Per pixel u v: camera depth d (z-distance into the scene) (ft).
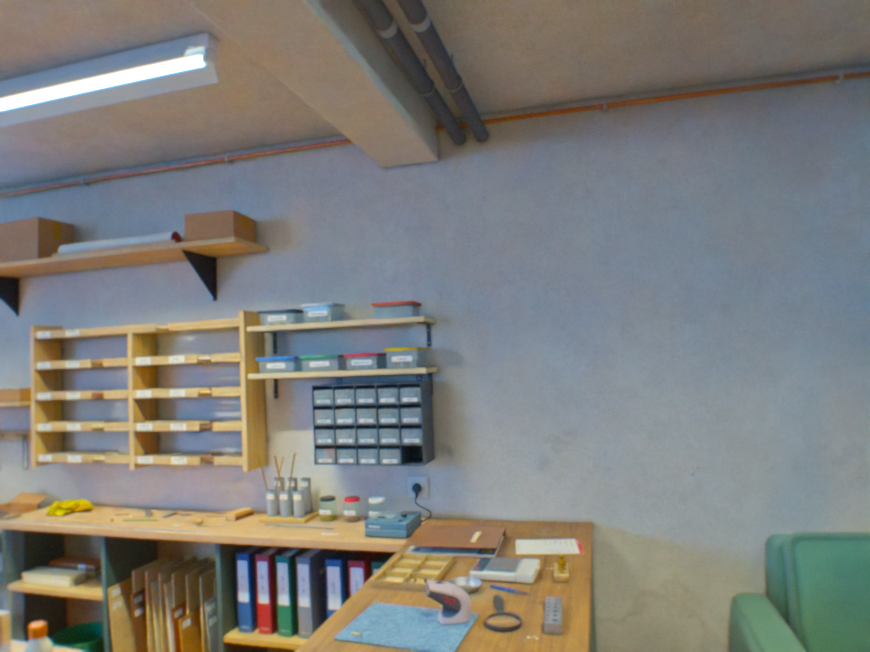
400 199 8.100
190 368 8.828
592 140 7.484
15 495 9.600
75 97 6.365
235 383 8.624
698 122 7.170
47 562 8.940
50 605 8.929
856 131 6.720
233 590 7.619
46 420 9.100
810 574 5.894
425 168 8.028
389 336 8.057
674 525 7.051
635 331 7.260
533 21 5.688
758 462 6.848
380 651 4.201
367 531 7.030
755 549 6.813
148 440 8.706
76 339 9.396
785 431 6.789
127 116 7.397
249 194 8.697
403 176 8.103
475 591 5.200
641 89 7.264
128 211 9.239
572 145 7.545
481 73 6.720
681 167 7.200
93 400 9.261
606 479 7.272
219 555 7.399
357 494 8.079
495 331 7.696
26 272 9.306
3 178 9.428
